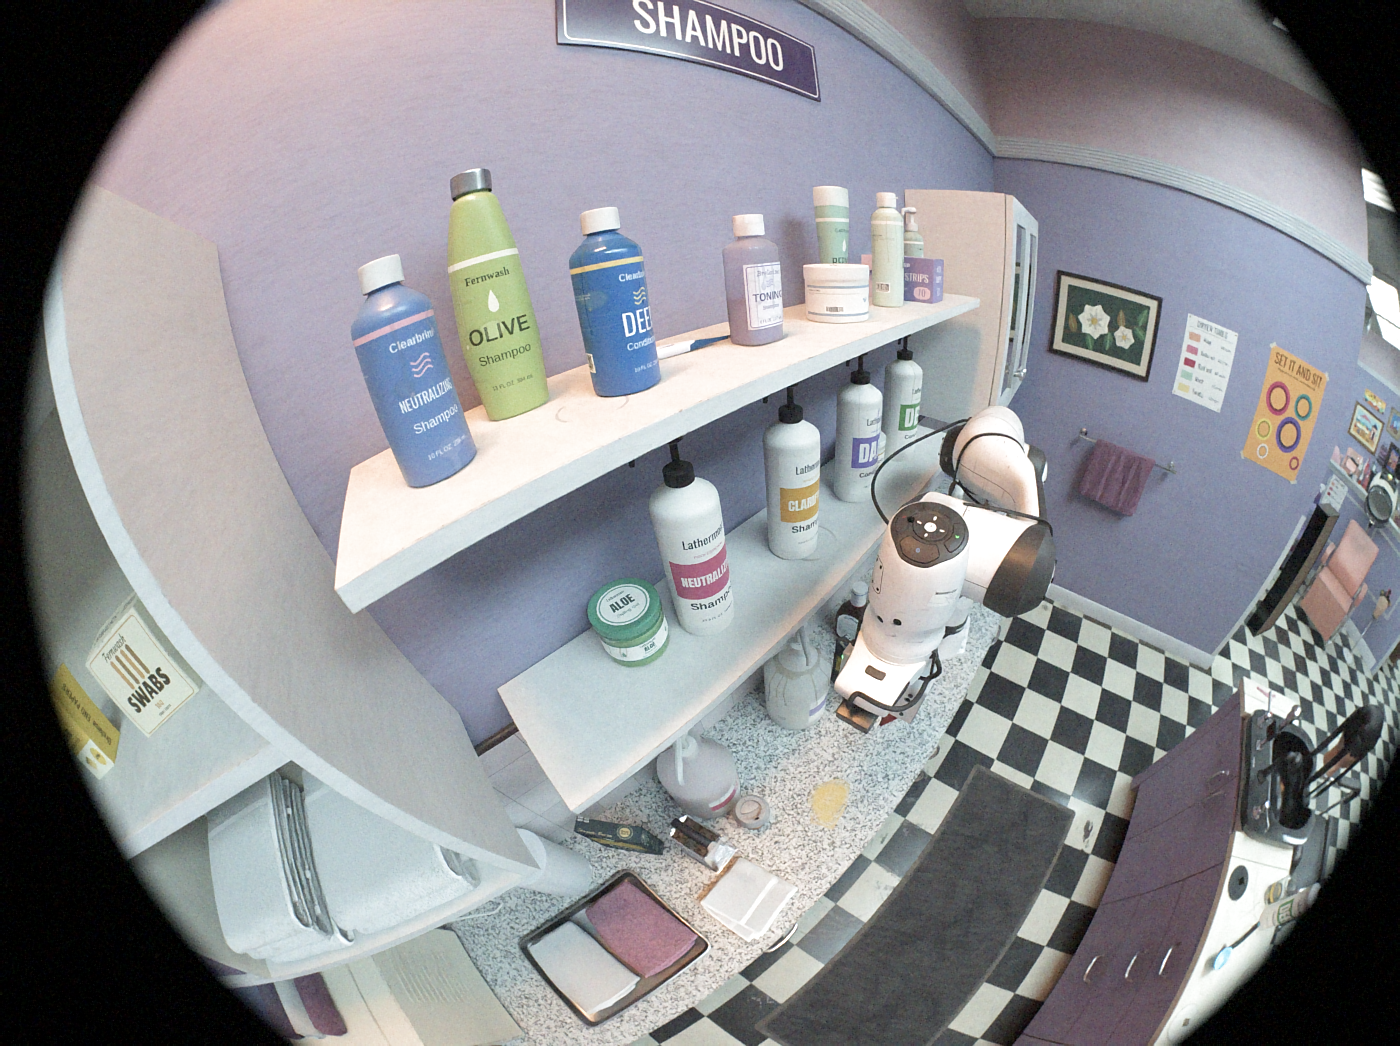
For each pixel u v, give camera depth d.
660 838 0.692
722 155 0.455
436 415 0.216
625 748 0.407
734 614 0.576
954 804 1.253
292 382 0.216
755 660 0.506
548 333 0.398
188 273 0.072
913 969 0.663
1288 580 0.892
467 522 0.197
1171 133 0.574
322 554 0.262
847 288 0.478
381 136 0.185
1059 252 1.340
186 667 0.083
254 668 0.096
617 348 0.301
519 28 0.206
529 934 0.444
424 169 0.233
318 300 0.212
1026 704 1.567
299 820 0.182
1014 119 1.118
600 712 0.449
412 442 0.209
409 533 0.183
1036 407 1.787
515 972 0.347
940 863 1.040
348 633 0.244
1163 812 0.608
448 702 0.421
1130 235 1.026
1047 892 0.749
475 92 0.224
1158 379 1.208
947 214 0.769
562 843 0.663
